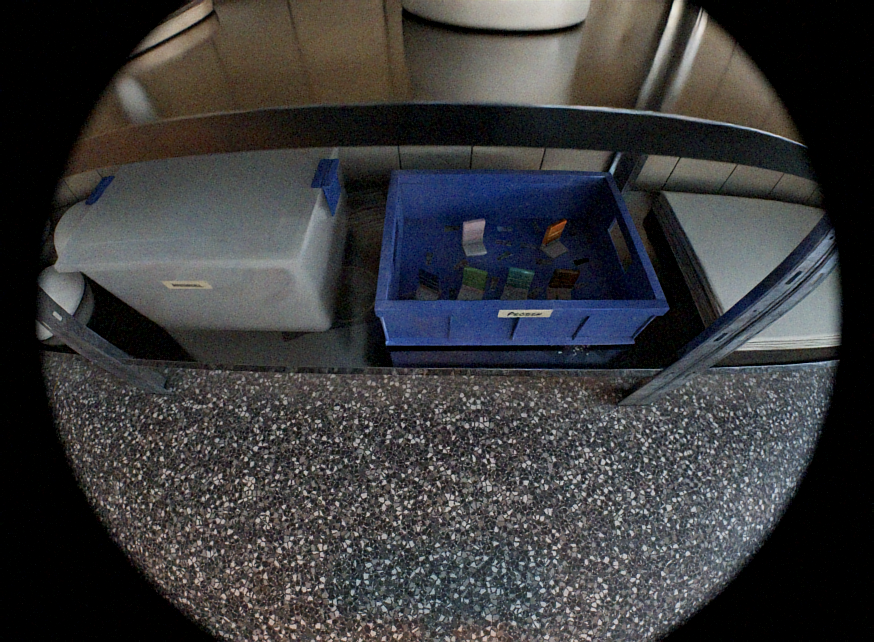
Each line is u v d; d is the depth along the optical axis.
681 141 0.207
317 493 0.607
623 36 0.269
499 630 0.492
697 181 0.747
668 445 0.645
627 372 0.543
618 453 0.641
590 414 0.683
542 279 0.612
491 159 0.728
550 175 0.605
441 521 0.584
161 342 0.561
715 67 0.247
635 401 0.665
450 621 0.500
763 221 0.655
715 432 0.654
